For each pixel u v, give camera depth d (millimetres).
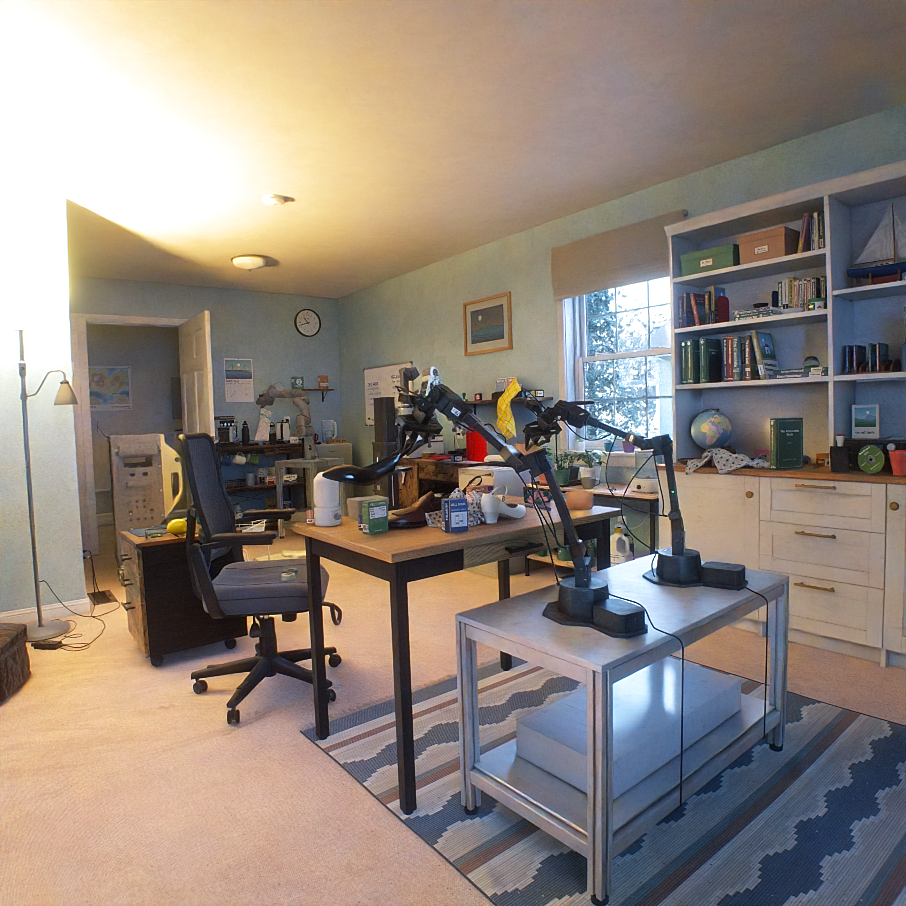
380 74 2334
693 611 1564
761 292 3141
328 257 5063
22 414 3090
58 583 3435
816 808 1570
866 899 1243
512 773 1574
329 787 1783
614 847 1304
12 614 3282
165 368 7009
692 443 3387
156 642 2674
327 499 1972
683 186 3476
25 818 1615
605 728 1266
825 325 2903
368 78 2360
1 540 3257
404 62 2257
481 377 4977
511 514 1981
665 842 1484
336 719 2196
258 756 1960
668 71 2353
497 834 1548
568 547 1554
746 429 3251
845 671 2410
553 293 4316
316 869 1439
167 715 2246
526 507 2244
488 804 1676
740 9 1955
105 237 4209
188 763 1917
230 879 1403
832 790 1642
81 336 4971
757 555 2813
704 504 3024
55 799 1709
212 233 4265
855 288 2548
